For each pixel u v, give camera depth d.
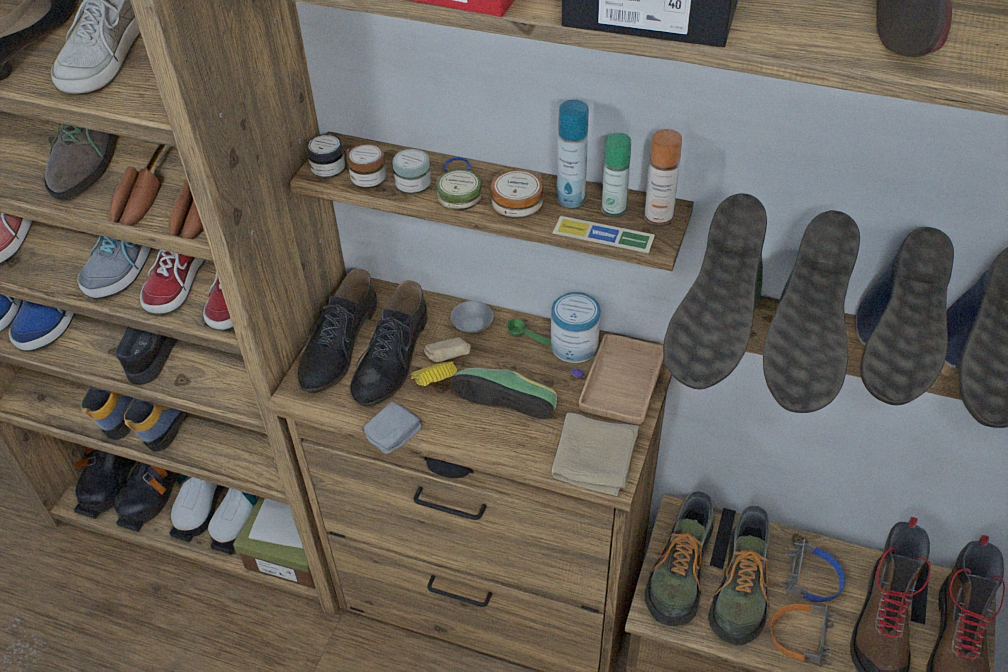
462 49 1.779
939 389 1.910
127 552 2.892
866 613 2.143
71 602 2.791
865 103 1.603
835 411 2.106
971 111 1.555
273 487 2.416
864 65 1.226
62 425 2.558
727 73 1.645
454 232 2.103
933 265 1.499
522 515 2.082
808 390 1.477
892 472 2.179
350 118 1.976
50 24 1.777
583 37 1.305
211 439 2.495
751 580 2.181
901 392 1.474
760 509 2.272
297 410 2.031
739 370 2.114
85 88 1.688
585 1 1.268
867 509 2.292
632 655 2.329
